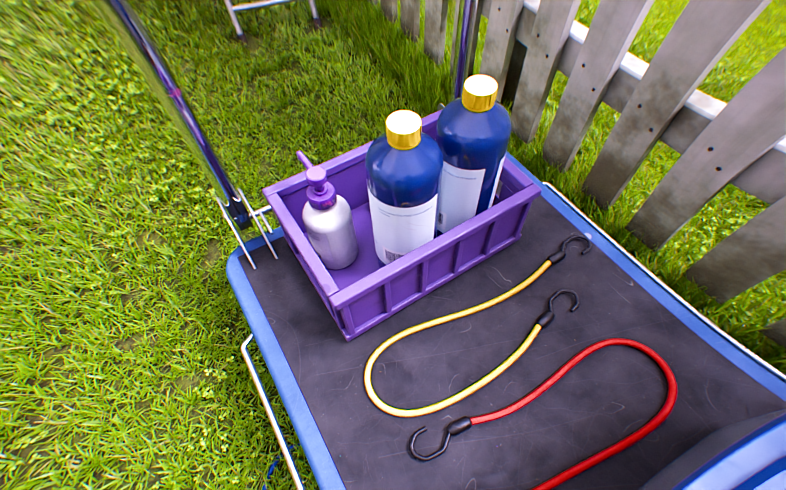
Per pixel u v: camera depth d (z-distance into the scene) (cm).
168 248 85.6
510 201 51.7
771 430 31.2
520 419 49.1
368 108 107.8
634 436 47.5
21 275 82.0
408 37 117.8
